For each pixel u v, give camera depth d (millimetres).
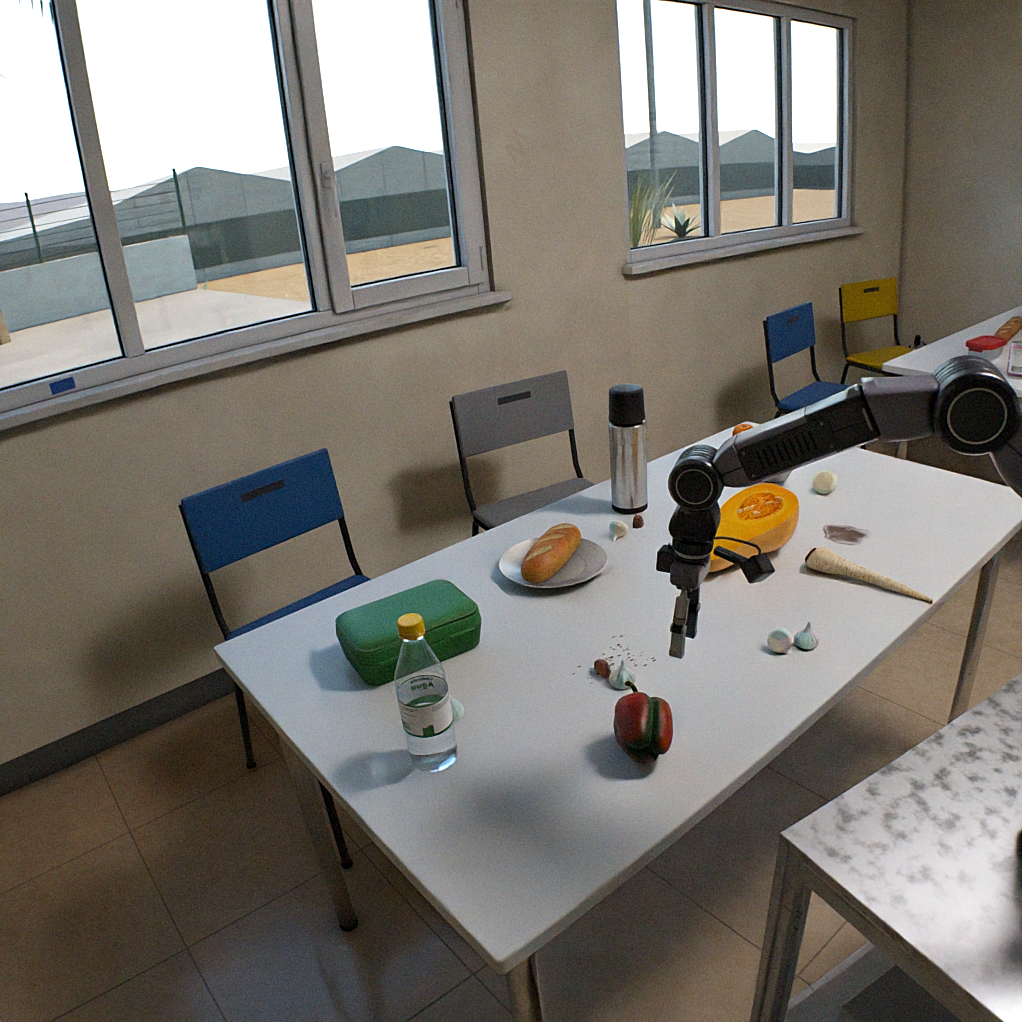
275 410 2257
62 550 1967
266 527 1893
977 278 4082
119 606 2110
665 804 908
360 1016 1400
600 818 899
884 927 838
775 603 1285
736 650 1177
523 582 1394
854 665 1111
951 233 4107
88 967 1504
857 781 1845
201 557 1791
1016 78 3522
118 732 2200
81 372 1901
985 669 2171
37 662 1995
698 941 1497
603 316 2986
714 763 963
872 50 3674
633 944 1507
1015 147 3662
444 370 2597
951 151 3934
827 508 1591
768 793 1848
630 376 3175
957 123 3850
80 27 1643
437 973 1482
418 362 2524
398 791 967
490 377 2726
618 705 989
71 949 1546
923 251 4274
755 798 1839
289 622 1365
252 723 2269
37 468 1871
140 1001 1431
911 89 3970
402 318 2383
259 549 1887
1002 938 788
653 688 1113
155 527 2120
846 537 1468
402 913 1624
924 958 788
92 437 1942
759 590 1327
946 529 1459
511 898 804
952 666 2204
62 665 2043
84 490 1965
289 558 2424
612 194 2840
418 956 1521
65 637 2030
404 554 2705
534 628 1285
